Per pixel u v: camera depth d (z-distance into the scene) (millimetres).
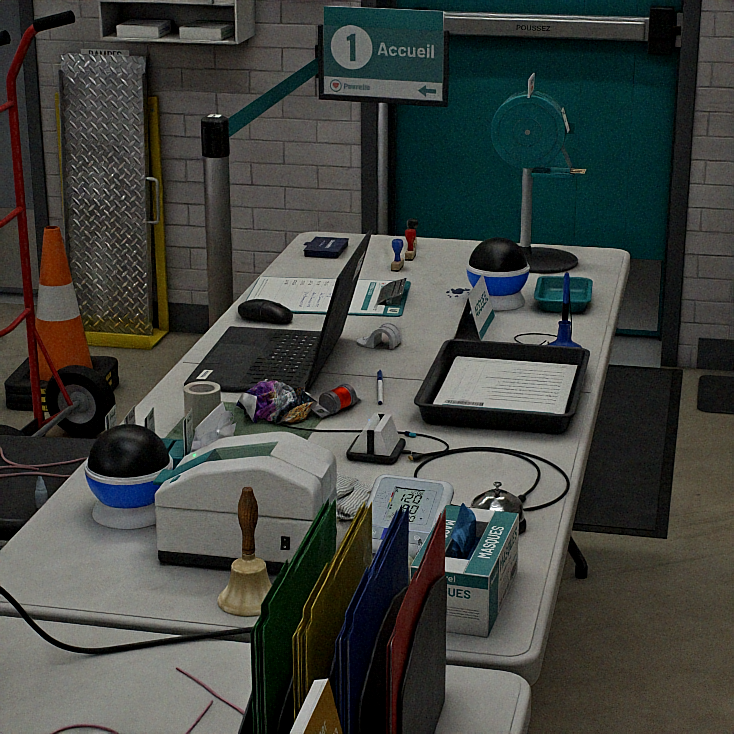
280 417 2651
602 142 5084
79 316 4721
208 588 2120
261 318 3126
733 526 3973
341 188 5066
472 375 2816
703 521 4000
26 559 2198
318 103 4989
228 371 2847
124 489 2257
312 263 3508
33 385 4431
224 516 2136
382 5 4924
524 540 2250
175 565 2181
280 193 5114
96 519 2306
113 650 1964
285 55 4960
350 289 2918
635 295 5228
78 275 5276
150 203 5220
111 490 2260
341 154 5029
